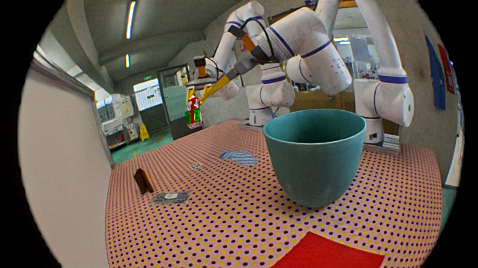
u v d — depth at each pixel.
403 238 0.143
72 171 0.319
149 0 1.181
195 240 0.387
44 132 0.142
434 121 0.545
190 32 2.977
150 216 0.498
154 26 2.080
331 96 1.624
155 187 0.705
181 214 0.507
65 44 0.446
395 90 0.349
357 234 0.268
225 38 0.883
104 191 0.631
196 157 0.977
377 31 0.303
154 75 5.802
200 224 0.453
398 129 1.064
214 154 0.971
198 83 0.599
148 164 1.004
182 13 1.990
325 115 0.532
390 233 0.198
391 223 0.225
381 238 0.206
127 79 5.092
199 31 3.095
